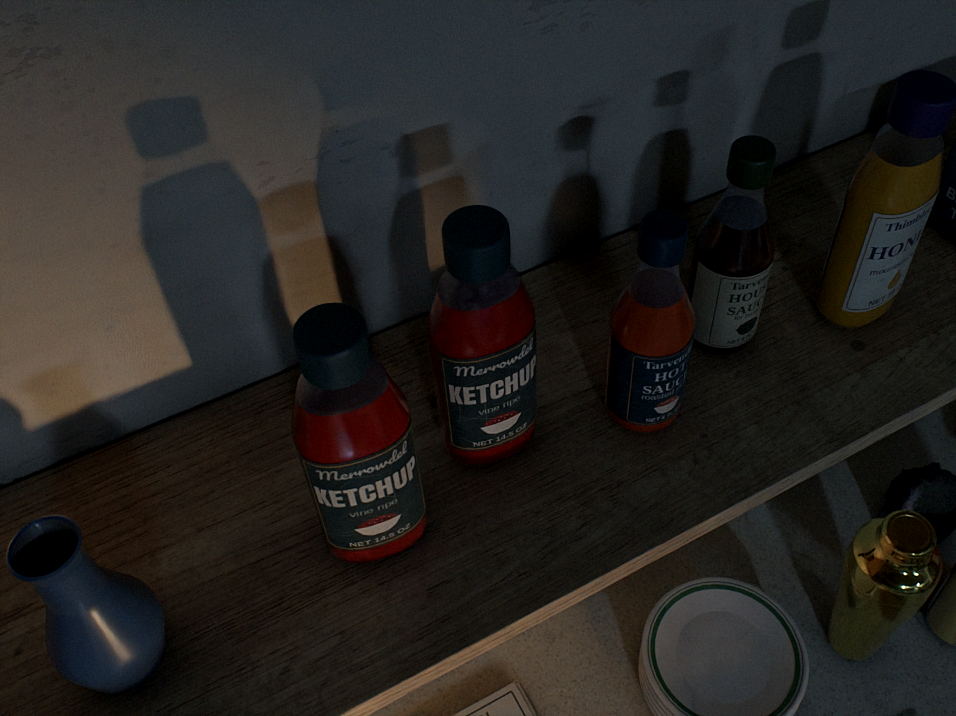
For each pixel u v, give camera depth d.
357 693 0.574
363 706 0.572
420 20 0.597
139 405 0.693
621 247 0.816
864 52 0.834
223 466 0.682
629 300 0.613
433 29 0.606
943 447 1.274
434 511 0.653
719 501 0.652
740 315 0.695
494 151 0.699
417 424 0.701
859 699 1.061
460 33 0.618
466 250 0.531
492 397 0.616
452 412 0.626
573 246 0.814
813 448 0.678
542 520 0.647
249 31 0.547
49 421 0.662
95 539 0.647
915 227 0.677
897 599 0.943
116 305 0.626
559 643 1.113
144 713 0.569
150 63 0.531
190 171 0.588
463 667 1.098
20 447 0.665
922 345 0.736
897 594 0.937
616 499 0.655
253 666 0.586
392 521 0.595
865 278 0.701
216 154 0.589
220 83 0.559
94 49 0.511
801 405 0.703
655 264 0.581
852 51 0.825
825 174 0.870
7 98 0.506
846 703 1.059
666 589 1.153
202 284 0.649
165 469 0.682
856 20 0.800
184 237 0.617
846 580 0.990
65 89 0.518
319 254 0.682
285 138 0.605
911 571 0.933
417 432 0.697
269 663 0.587
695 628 1.058
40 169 0.540
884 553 0.939
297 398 0.523
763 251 0.660
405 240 0.714
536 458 0.679
